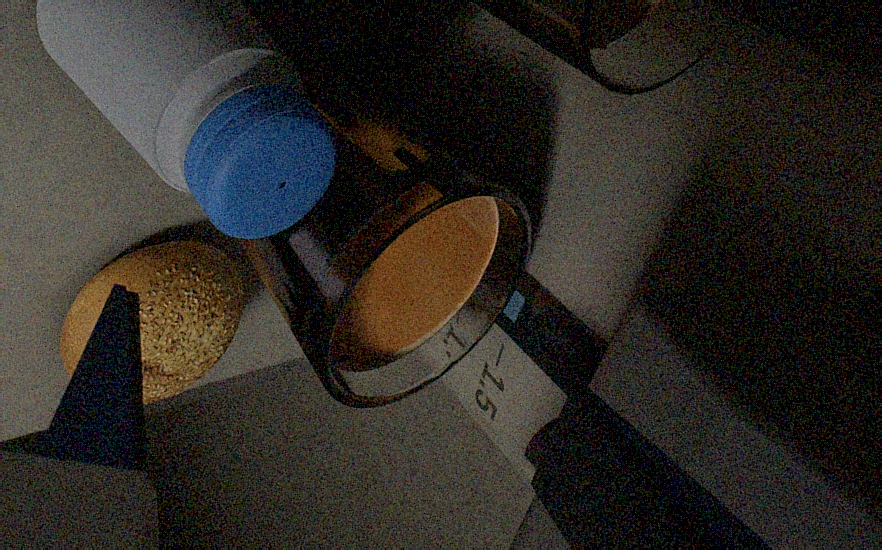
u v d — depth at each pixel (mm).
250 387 914
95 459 73
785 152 243
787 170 238
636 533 108
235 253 370
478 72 298
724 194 240
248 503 908
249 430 912
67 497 64
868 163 235
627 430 119
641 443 116
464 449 663
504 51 306
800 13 474
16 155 286
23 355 327
